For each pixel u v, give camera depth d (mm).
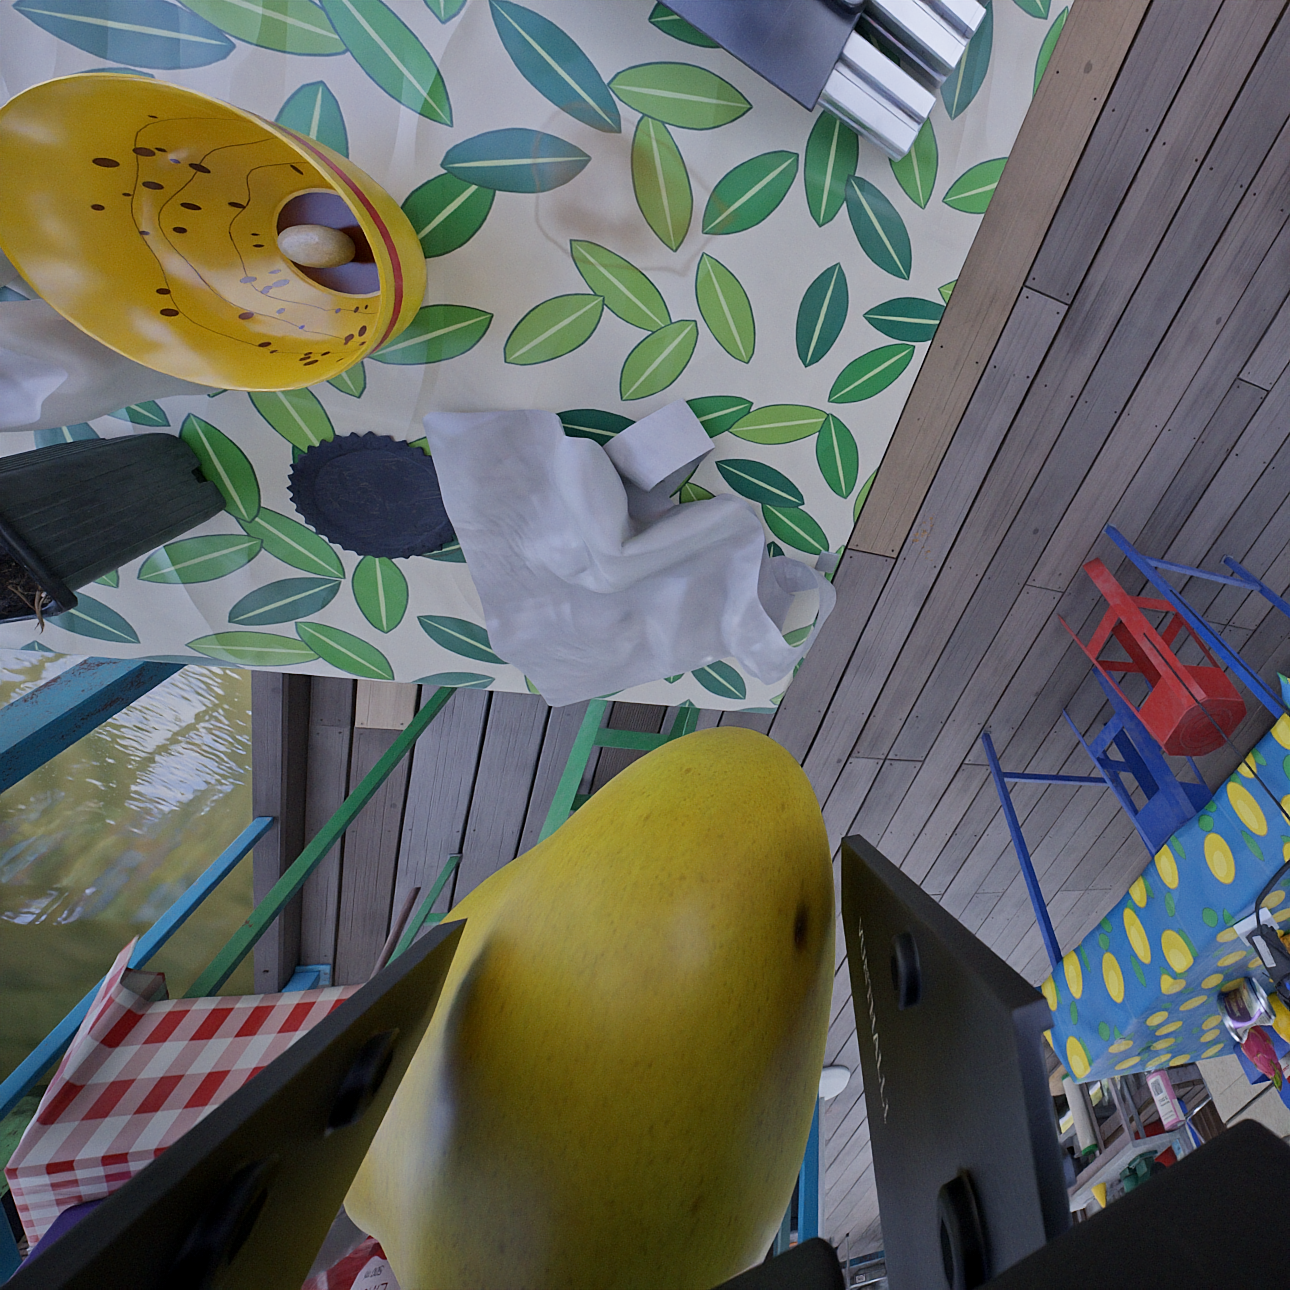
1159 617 1689
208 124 214
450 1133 54
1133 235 1151
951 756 1752
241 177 236
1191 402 1367
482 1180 50
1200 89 1056
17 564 227
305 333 258
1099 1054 1011
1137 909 1023
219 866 1119
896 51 278
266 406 288
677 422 325
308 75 240
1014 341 1192
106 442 265
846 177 303
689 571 375
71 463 245
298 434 297
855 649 1472
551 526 341
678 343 320
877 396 363
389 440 306
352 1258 689
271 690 1095
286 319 256
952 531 1372
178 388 253
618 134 273
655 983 58
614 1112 52
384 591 344
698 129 279
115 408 231
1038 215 1090
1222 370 1347
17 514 224
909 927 60
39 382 210
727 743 89
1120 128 1052
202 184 231
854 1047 2479
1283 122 1121
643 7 255
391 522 326
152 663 742
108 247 215
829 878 87
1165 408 1357
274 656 346
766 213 302
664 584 378
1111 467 1397
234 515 306
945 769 1773
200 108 203
